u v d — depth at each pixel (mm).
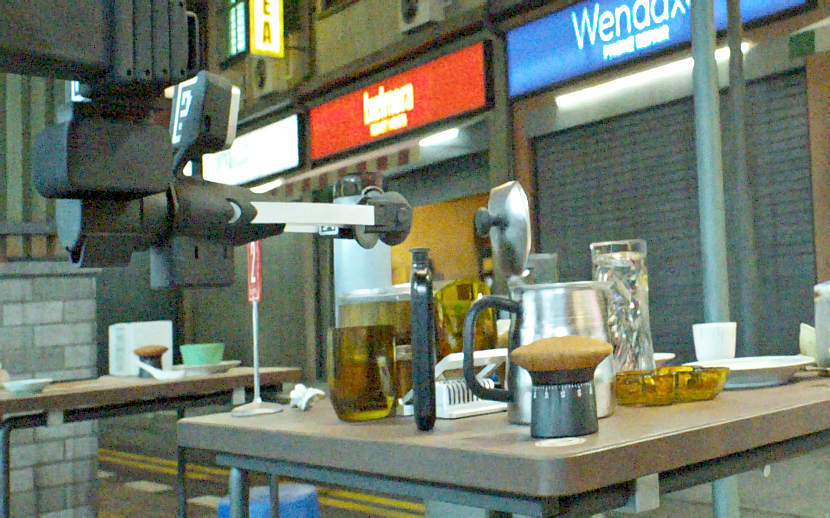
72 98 690
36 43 595
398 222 891
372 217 870
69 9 612
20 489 3911
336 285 1393
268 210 793
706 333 1445
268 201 802
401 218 891
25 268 3960
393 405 1190
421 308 975
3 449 2159
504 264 994
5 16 582
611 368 998
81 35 616
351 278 1376
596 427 879
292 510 2799
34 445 3958
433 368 978
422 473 884
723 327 1443
